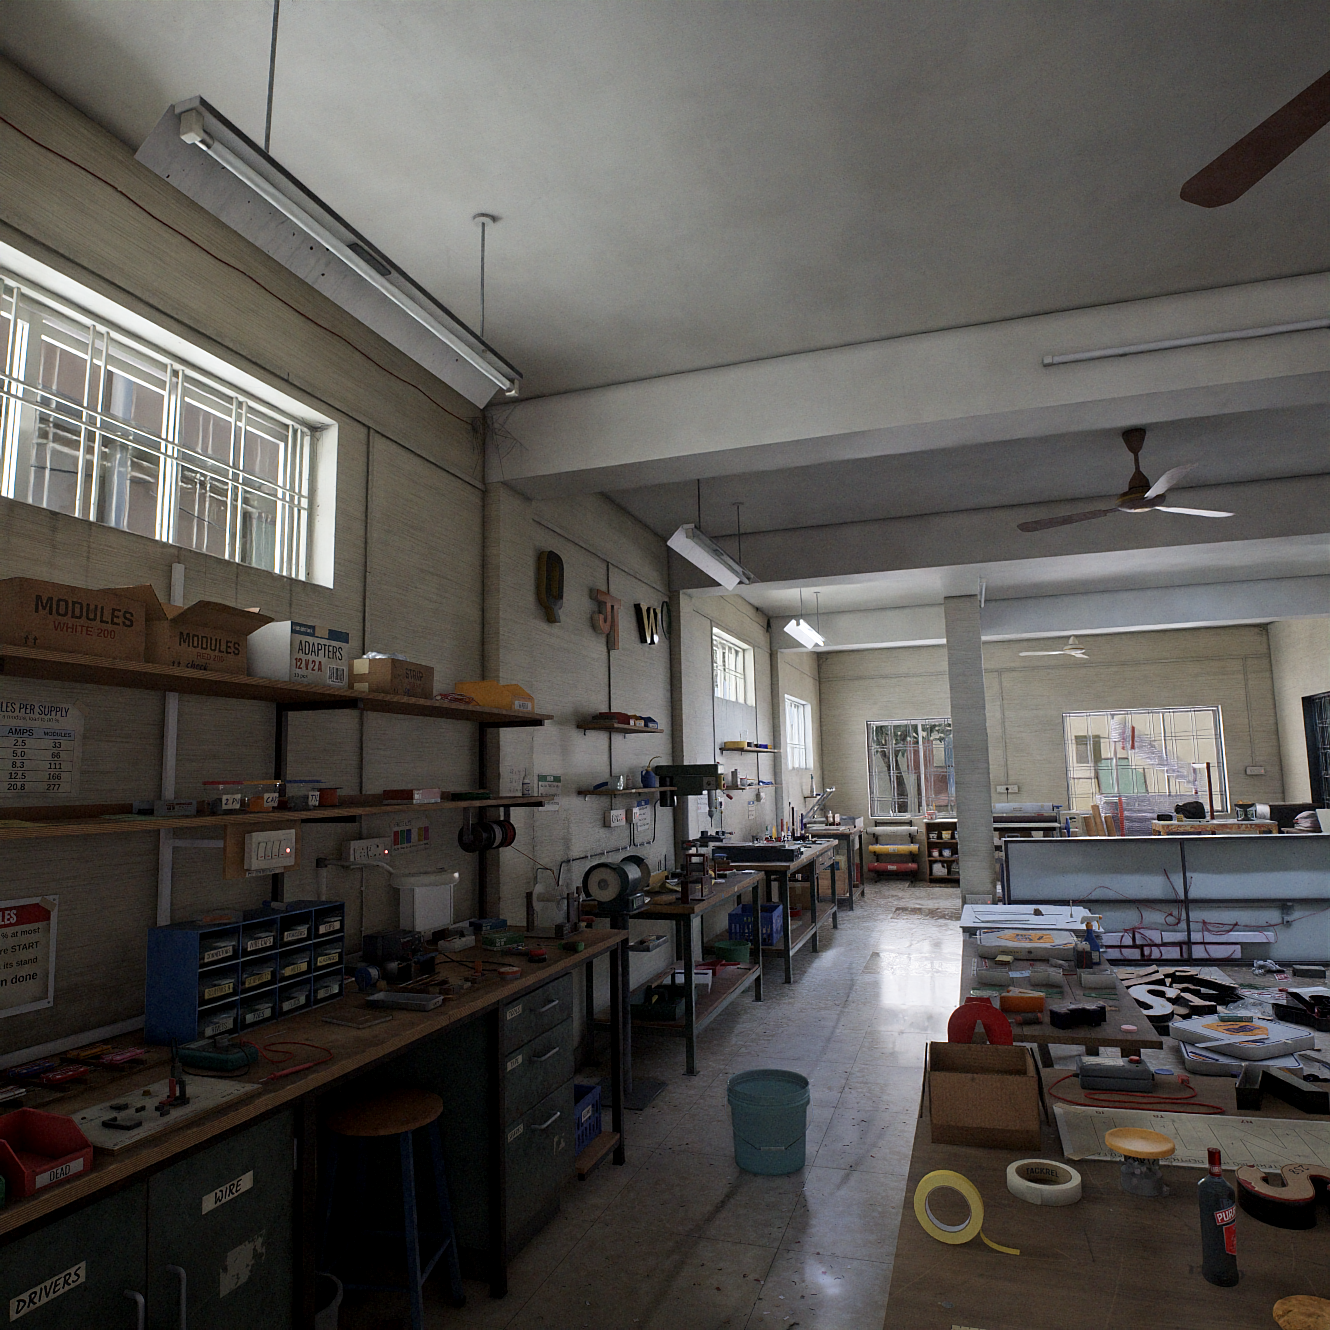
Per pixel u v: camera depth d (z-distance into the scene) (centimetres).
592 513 498.7
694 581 615.3
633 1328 225.8
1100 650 1111.8
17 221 190.8
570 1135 290.9
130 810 207.1
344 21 186.2
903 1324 99.0
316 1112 264.7
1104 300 308.6
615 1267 255.3
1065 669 1122.7
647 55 198.4
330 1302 200.6
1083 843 646.7
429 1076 258.7
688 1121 365.5
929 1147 147.0
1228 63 200.9
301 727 270.3
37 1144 135.4
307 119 214.6
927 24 190.6
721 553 486.2
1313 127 169.2
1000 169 239.1
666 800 563.3
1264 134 173.0
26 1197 121.5
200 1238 151.7
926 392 328.3
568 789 447.5
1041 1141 147.6
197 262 241.0
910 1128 351.5
